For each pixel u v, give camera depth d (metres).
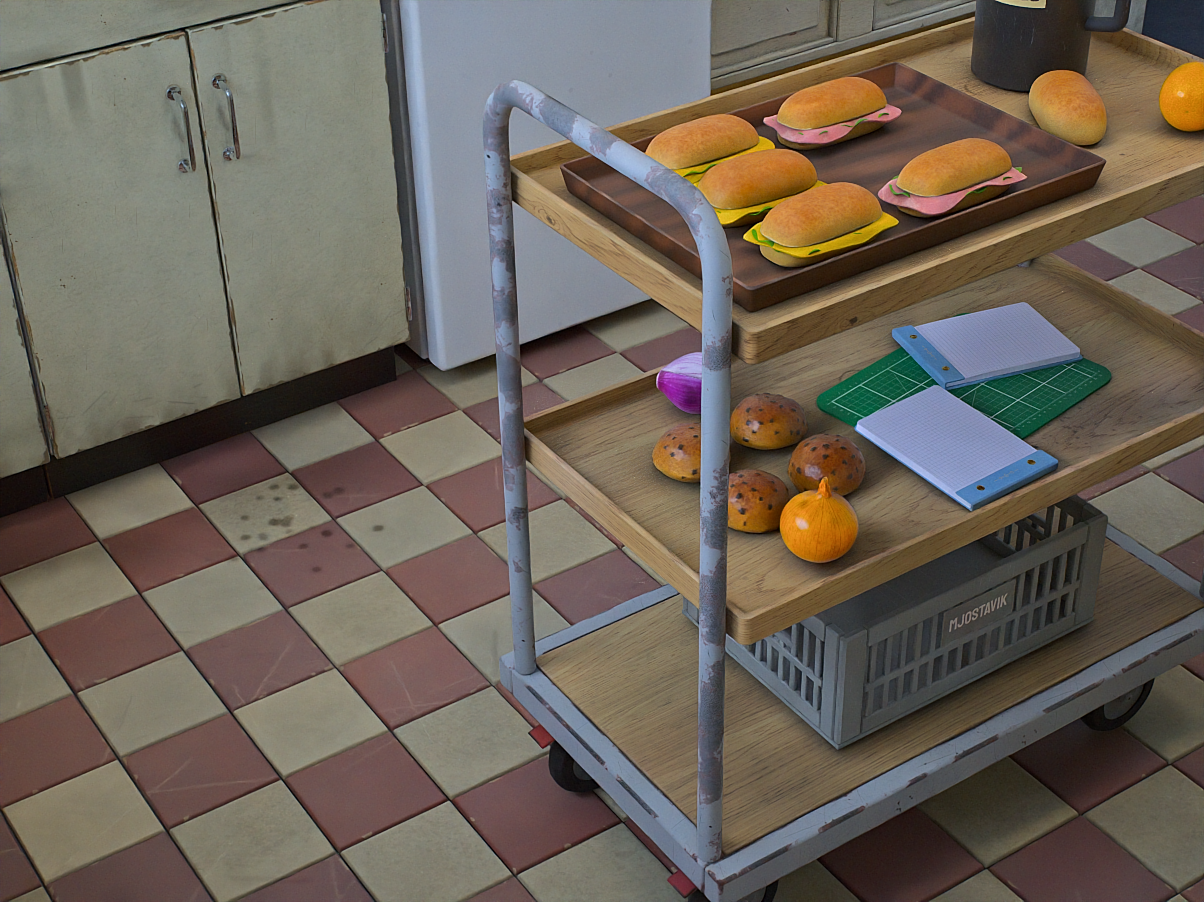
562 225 1.883
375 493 2.943
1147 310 2.322
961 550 2.441
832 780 2.125
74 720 2.526
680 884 2.103
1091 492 2.908
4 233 2.644
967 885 2.254
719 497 1.763
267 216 2.844
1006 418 2.163
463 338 3.141
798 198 1.798
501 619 2.682
